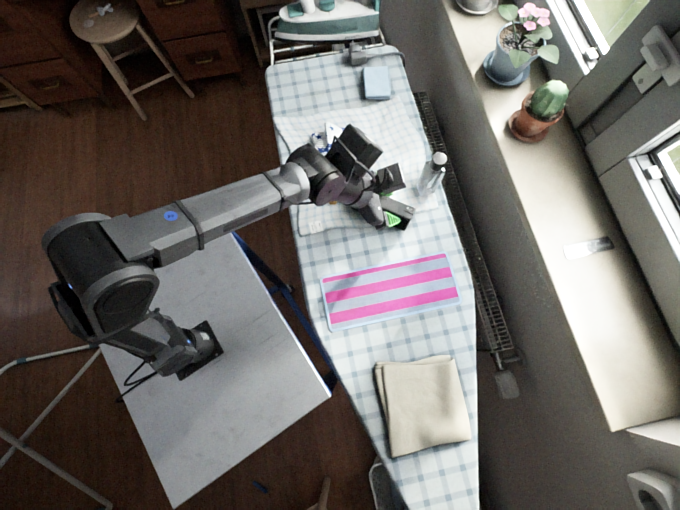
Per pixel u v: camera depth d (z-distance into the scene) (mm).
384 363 663
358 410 642
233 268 705
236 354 656
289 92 848
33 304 1578
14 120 1865
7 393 1469
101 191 1742
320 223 746
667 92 498
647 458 515
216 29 1527
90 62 1701
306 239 738
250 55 1992
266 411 627
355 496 1359
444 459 618
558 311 617
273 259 1639
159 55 1643
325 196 458
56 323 1553
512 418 955
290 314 1564
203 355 619
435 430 614
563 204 659
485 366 1072
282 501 1354
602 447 610
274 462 1393
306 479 1376
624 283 615
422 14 996
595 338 587
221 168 1780
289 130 814
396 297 699
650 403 558
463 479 609
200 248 351
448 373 637
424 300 698
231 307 682
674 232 546
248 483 1372
